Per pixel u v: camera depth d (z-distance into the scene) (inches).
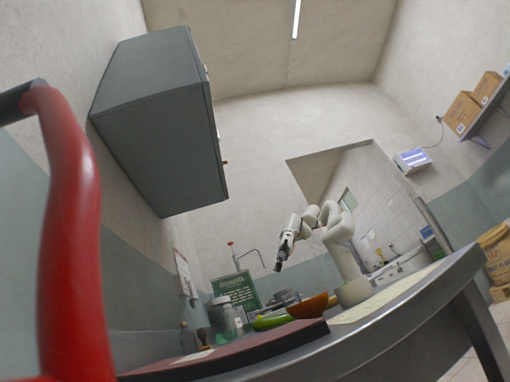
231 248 57.80
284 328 12.98
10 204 6.57
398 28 86.37
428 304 8.00
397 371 8.43
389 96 112.30
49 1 9.33
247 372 7.32
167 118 20.70
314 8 76.24
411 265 93.28
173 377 7.88
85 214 2.64
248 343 11.16
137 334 12.89
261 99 102.08
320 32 87.16
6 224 6.07
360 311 11.54
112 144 20.17
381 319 7.80
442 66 73.64
